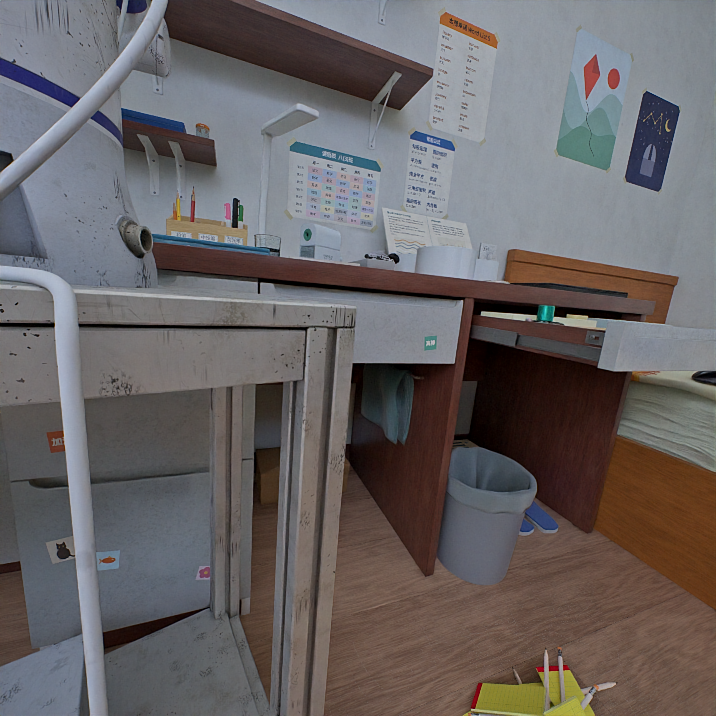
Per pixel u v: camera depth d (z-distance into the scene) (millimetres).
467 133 1276
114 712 416
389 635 688
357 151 1149
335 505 269
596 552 981
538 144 1400
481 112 1279
